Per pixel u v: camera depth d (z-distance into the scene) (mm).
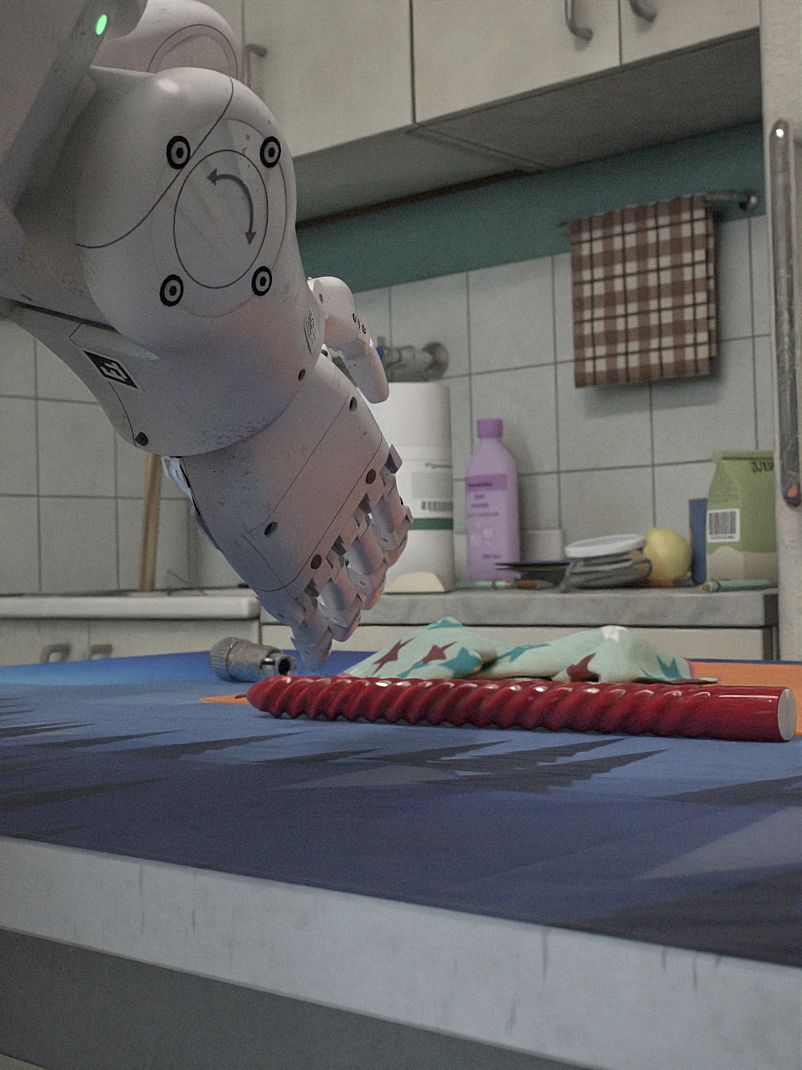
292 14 1998
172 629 1729
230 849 398
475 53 1794
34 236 412
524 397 2115
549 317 2087
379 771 543
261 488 514
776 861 364
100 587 2412
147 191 392
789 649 1171
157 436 480
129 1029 408
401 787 502
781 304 1119
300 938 351
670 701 619
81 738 680
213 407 461
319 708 725
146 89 396
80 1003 422
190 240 409
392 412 1617
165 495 2519
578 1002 299
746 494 1425
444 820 435
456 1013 320
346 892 341
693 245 1876
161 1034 399
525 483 2114
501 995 312
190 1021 391
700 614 1278
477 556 2059
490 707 667
